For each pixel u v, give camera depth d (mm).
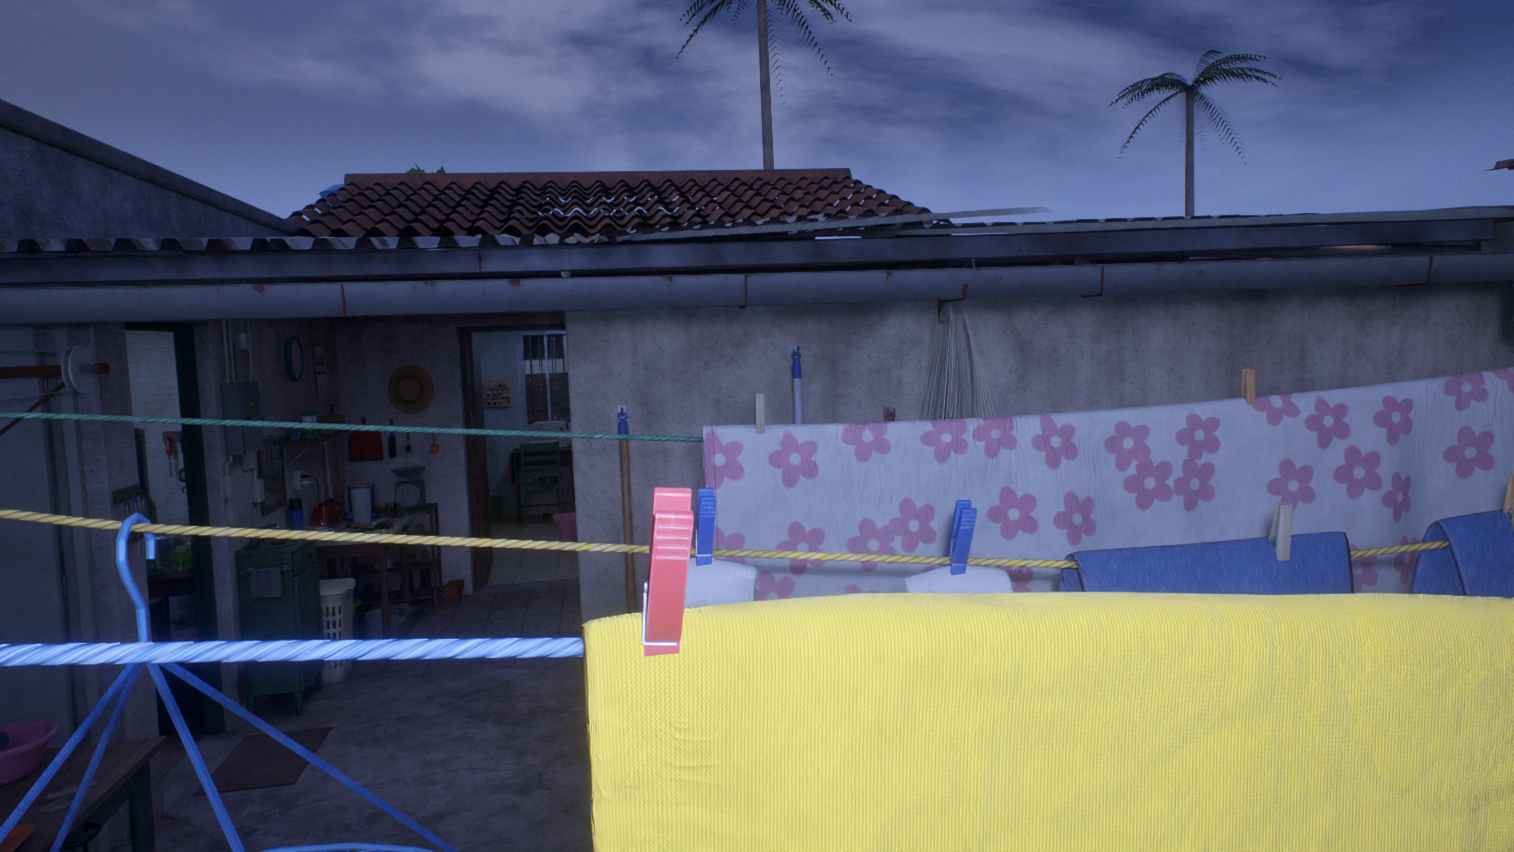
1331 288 3012
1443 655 350
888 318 2801
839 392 2793
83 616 3857
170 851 3903
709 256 2810
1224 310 2963
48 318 2312
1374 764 348
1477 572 813
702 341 2721
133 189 4250
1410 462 1264
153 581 5237
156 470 7295
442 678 5761
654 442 2719
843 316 2780
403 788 4339
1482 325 3100
